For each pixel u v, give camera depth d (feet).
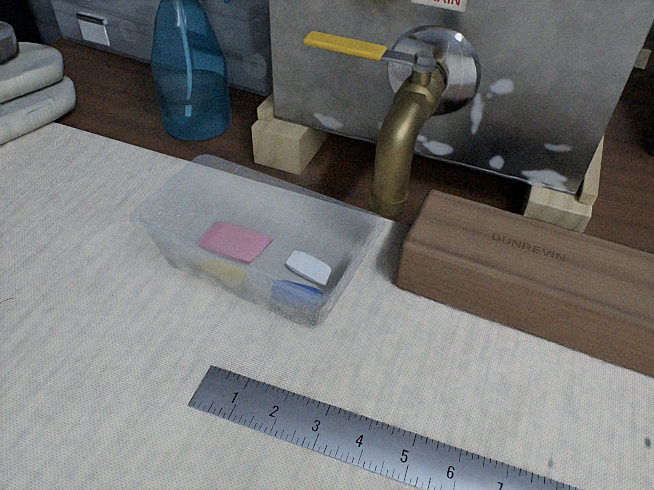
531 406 1.070
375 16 1.255
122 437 1.001
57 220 1.389
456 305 1.217
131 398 1.055
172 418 1.029
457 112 1.334
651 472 0.987
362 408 1.056
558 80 1.194
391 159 1.110
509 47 1.187
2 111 1.610
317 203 1.465
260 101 1.856
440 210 1.240
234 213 1.427
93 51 2.066
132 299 1.221
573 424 1.047
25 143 1.610
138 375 1.090
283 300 1.210
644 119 1.849
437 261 1.154
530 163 1.350
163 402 1.051
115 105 1.813
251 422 1.023
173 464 0.970
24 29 2.754
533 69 1.199
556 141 1.287
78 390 1.063
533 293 1.102
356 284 1.272
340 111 1.461
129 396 1.058
